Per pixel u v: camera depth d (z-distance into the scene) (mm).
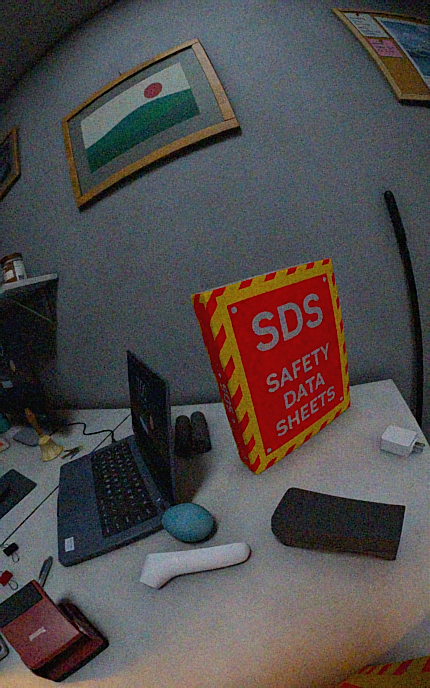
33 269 789
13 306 870
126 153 539
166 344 713
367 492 285
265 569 228
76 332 812
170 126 484
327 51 292
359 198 443
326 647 105
